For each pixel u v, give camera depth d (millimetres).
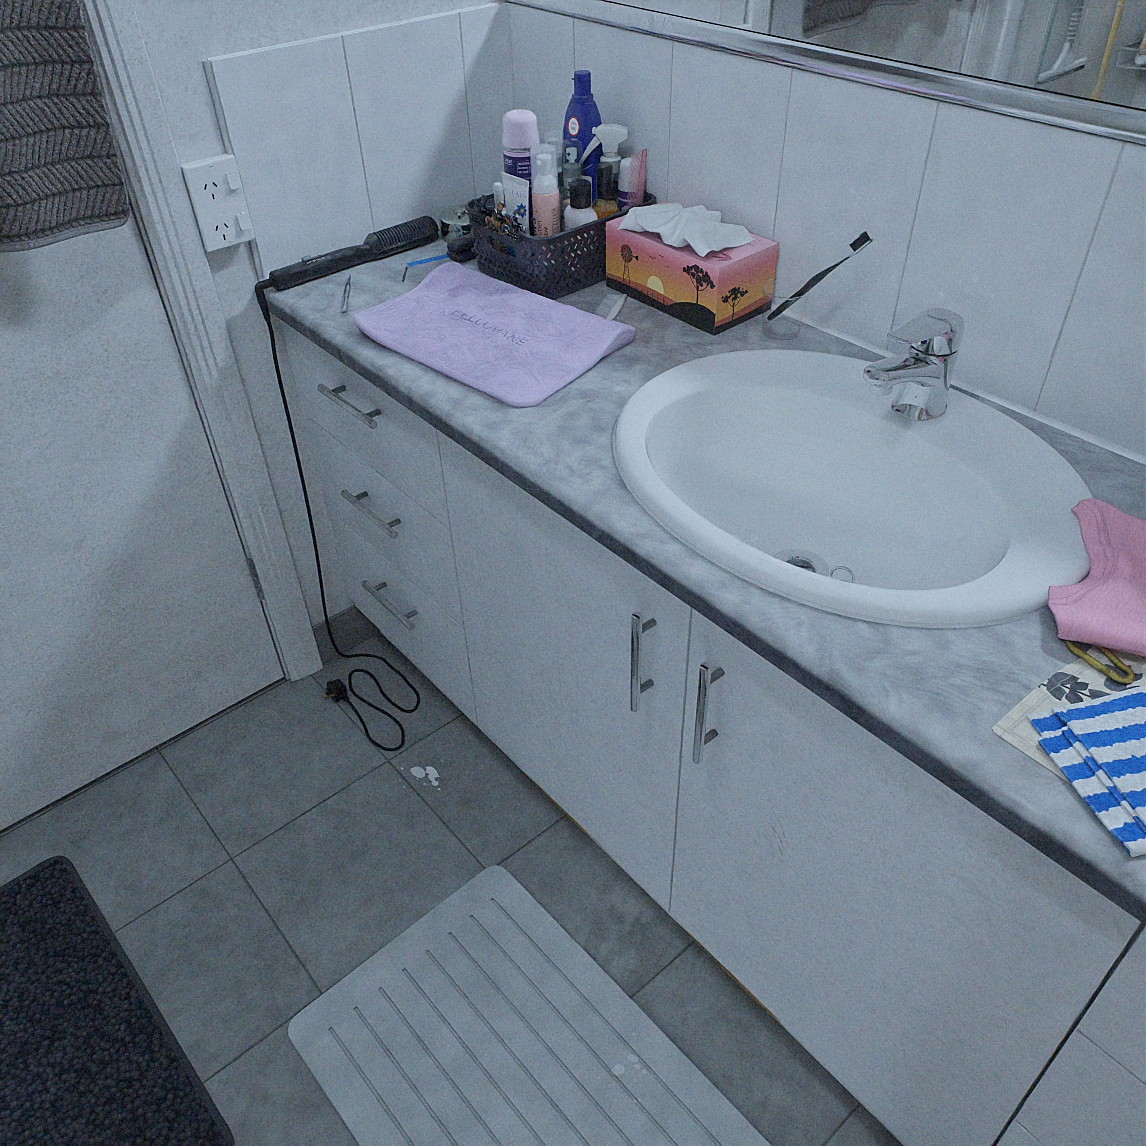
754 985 1255
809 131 1182
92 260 1288
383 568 1643
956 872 846
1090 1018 799
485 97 1542
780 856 1062
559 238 1325
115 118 1216
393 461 1403
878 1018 1055
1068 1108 874
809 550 1132
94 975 1441
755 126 1239
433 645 1622
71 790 1681
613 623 1117
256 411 1556
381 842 1603
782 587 897
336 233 1487
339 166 1438
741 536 1146
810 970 1124
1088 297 1015
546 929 1469
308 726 1797
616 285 1397
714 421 1185
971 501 1024
